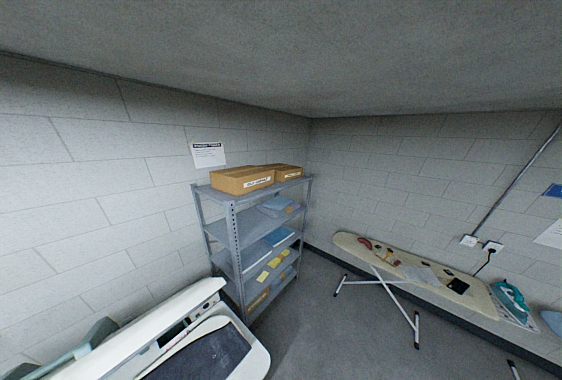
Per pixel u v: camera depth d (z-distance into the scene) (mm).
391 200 1495
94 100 583
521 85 548
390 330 1444
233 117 1021
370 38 324
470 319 1420
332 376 1152
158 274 987
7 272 563
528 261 1092
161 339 1011
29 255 587
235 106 1006
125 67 523
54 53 443
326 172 1816
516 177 1005
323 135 1692
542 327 1157
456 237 1289
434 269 1278
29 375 463
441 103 848
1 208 514
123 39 361
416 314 1565
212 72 537
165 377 643
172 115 775
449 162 1169
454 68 441
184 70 529
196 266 1192
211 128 938
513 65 412
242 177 831
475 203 1157
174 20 293
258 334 1378
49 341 707
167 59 453
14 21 313
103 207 696
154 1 252
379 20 274
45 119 521
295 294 1740
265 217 1256
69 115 553
